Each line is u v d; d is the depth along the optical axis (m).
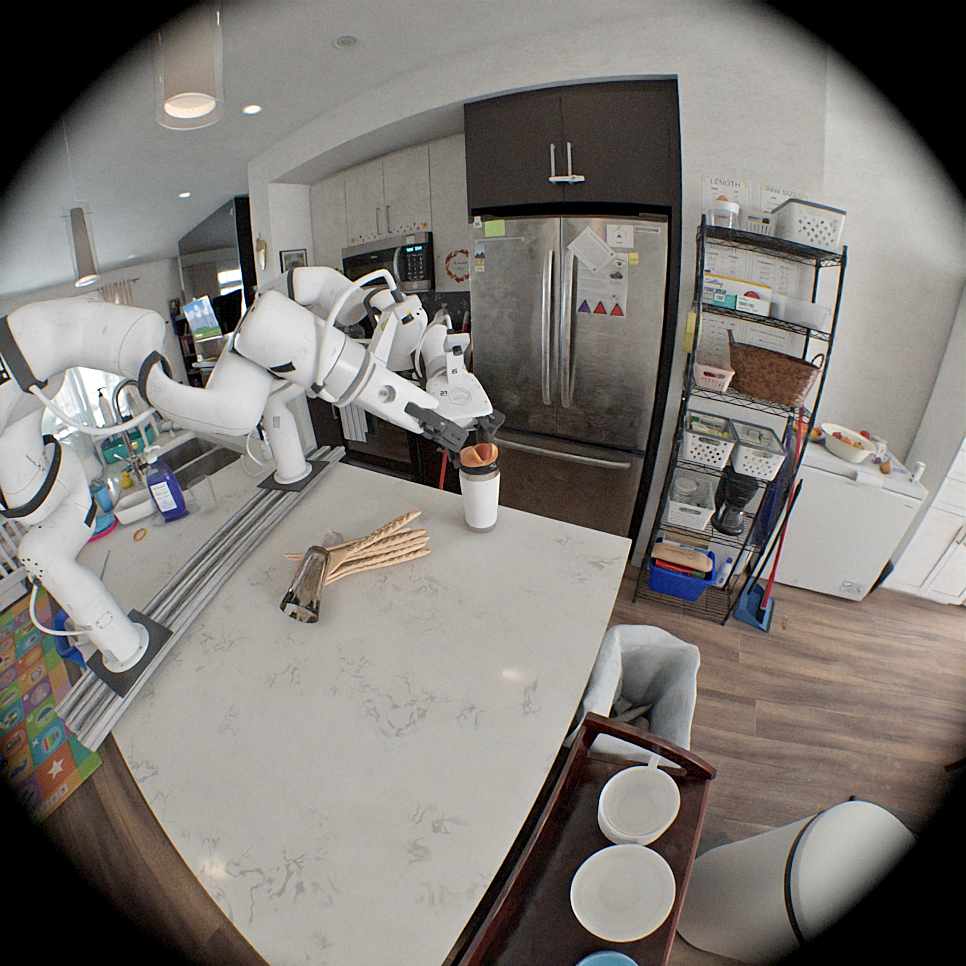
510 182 1.346
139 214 1.859
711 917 0.407
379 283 2.243
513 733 0.463
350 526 0.903
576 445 1.809
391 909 0.240
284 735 0.438
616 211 1.388
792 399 1.032
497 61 0.971
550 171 1.246
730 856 0.509
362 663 0.570
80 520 0.398
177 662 0.518
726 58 0.616
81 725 0.335
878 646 1.179
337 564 0.725
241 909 0.204
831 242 0.714
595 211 1.447
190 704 0.450
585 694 0.916
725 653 1.424
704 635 1.536
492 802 0.372
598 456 1.781
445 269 2.073
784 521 1.357
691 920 0.463
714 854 0.591
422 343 0.685
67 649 0.683
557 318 1.545
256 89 0.955
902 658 1.062
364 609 0.675
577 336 1.543
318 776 0.390
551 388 1.730
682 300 1.270
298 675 0.538
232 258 2.824
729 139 0.812
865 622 1.333
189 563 0.722
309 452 1.223
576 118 1.053
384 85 1.201
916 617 1.227
